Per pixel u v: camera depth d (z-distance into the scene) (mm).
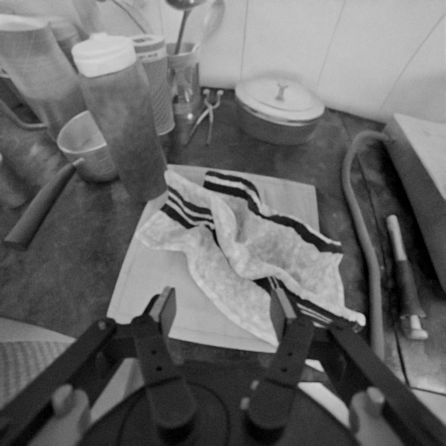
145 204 325
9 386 461
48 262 262
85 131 361
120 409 54
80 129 350
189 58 366
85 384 68
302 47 419
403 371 211
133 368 835
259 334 231
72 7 402
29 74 287
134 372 841
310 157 405
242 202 301
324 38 393
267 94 401
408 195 340
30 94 307
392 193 373
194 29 418
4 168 269
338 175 384
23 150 390
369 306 254
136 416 52
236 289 257
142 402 57
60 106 338
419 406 54
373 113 512
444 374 210
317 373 211
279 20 381
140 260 276
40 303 231
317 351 95
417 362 215
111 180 348
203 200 264
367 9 342
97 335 84
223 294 254
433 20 344
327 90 494
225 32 418
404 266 263
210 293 253
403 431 51
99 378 77
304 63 450
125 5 387
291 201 341
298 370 66
